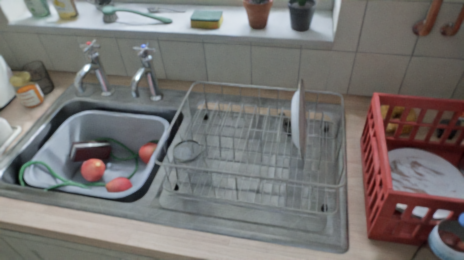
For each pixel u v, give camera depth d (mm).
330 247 677
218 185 792
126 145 1140
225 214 756
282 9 1089
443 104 753
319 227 721
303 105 865
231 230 717
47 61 1218
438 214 676
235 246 694
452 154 834
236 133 951
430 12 779
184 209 771
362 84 1015
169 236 718
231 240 704
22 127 1010
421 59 921
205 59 1073
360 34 910
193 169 705
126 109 1082
